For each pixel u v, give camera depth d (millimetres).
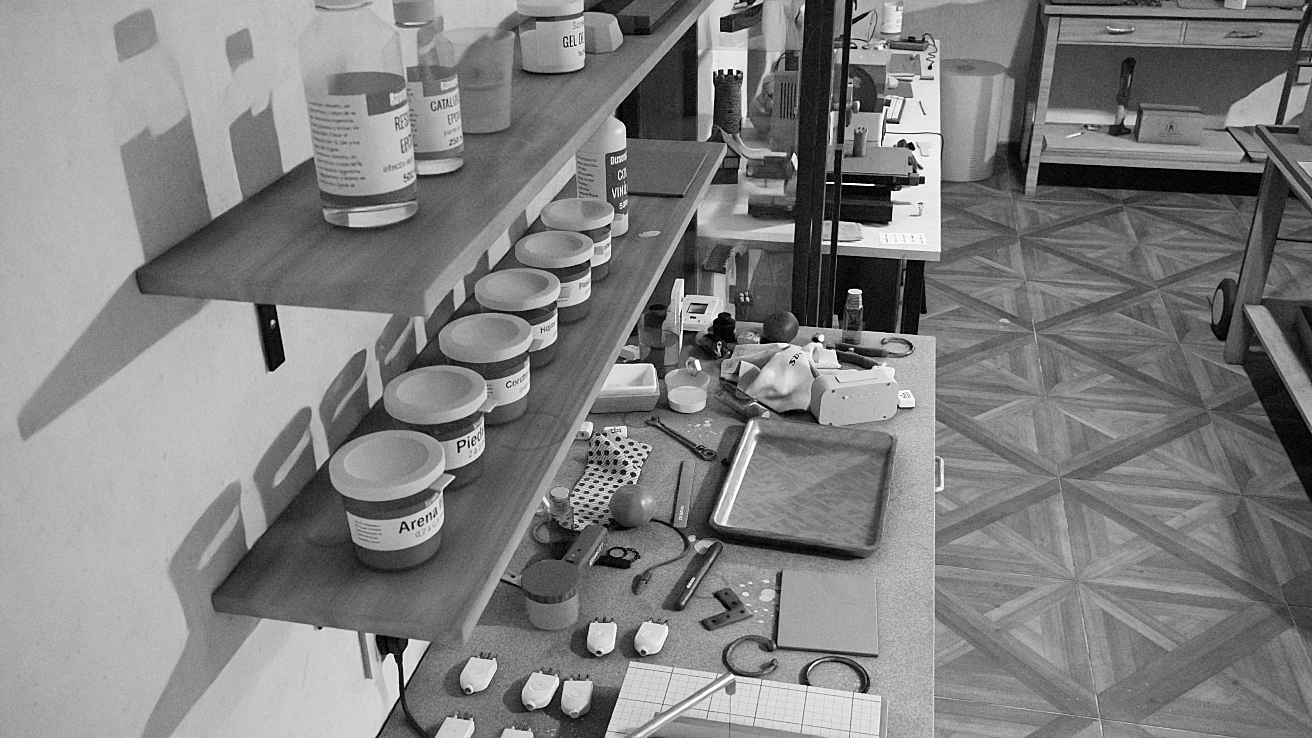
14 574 720
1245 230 4955
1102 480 3273
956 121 5459
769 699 1267
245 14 916
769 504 1669
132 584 837
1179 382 3773
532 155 1026
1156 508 3148
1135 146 5238
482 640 1424
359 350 1166
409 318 1281
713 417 1897
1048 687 2552
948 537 3047
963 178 5576
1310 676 2568
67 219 739
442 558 973
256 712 1027
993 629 2724
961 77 5363
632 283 1479
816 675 1360
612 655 1396
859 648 1391
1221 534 3039
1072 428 3527
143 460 837
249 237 859
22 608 730
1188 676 2574
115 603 820
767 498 1683
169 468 869
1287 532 3041
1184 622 2734
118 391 803
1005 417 3593
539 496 1068
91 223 762
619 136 1561
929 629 1428
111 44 766
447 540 996
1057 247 4820
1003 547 3004
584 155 1568
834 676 1358
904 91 4095
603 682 1355
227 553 958
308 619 924
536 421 1173
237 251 834
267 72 954
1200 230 4963
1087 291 4421
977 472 3320
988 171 5615
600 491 1702
